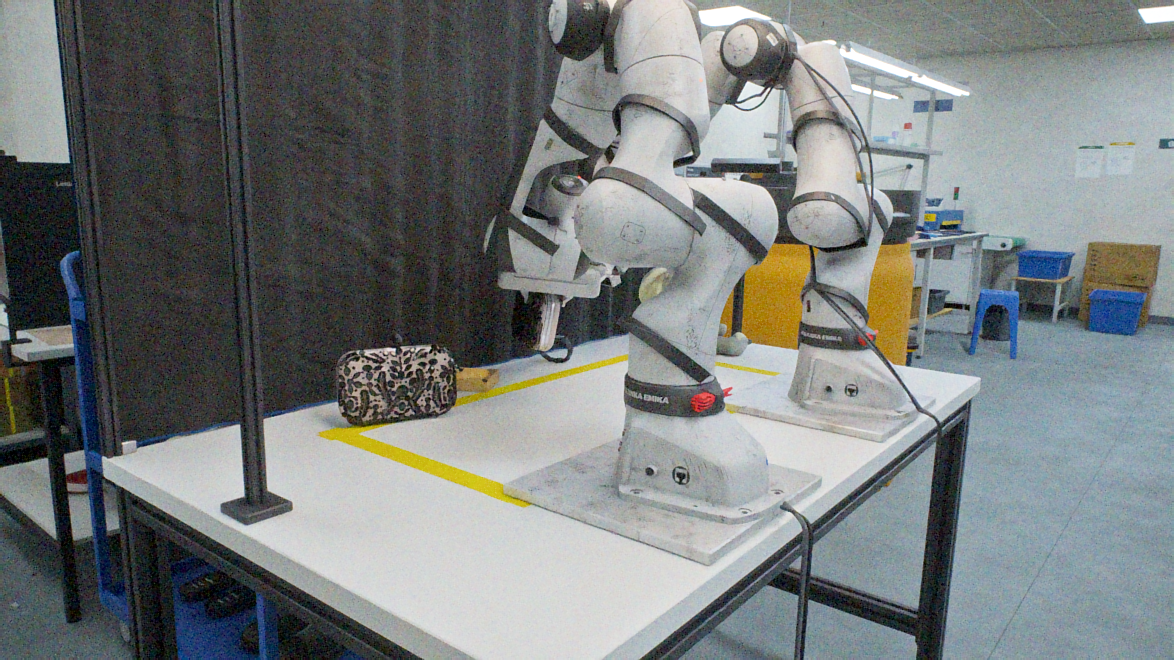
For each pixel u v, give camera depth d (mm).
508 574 814
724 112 8165
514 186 1279
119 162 1108
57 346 2018
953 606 2312
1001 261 8255
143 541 1136
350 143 1385
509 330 1771
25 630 2093
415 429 1281
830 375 1388
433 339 1600
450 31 1530
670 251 939
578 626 721
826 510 1064
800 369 1435
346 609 786
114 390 1113
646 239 921
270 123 1272
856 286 1374
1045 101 7818
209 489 1018
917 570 2526
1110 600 2364
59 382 3653
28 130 3475
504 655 674
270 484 1039
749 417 1387
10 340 2035
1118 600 2365
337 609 797
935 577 1792
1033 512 3004
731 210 941
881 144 5616
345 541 880
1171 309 7396
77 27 1021
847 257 1411
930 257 5573
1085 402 4609
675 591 787
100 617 2162
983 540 2754
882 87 6446
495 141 1664
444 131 1553
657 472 969
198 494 1002
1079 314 7583
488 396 1487
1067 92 7692
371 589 778
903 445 1314
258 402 925
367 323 1471
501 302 1736
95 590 2301
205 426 1251
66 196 2255
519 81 1700
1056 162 7827
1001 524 2890
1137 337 6754
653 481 976
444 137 1555
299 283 1353
